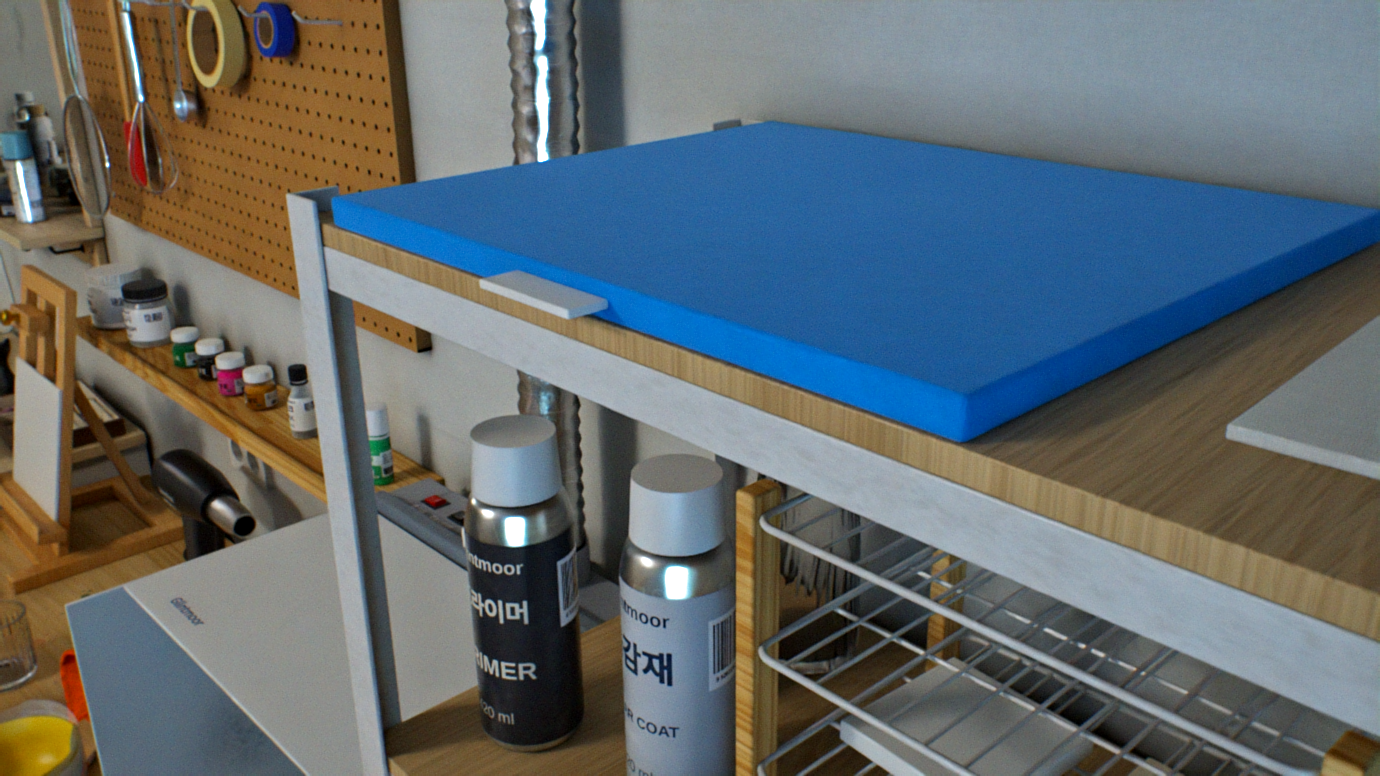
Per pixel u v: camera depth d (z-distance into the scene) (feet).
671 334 1.465
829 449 1.310
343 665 3.247
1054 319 1.376
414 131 4.025
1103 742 1.694
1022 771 1.913
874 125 2.617
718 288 1.509
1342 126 1.937
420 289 1.881
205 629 3.422
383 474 4.424
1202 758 2.423
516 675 2.410
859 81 2.616
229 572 3.717
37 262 7.876
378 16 3.891
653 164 2.258
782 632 1.947
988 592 2.718
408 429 4.617
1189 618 1.041
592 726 2.567
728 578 2.161
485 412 4.157
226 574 3.706
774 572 1.896
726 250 1.677
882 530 2.910
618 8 3.126
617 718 2.591
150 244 6.210
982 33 2.367
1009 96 2.358
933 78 2.476
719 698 2.226
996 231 1.754
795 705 2.625
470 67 3.688
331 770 2.849
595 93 3.282
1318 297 1.611
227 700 3.997
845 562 1.696
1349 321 1.517
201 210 5.426
